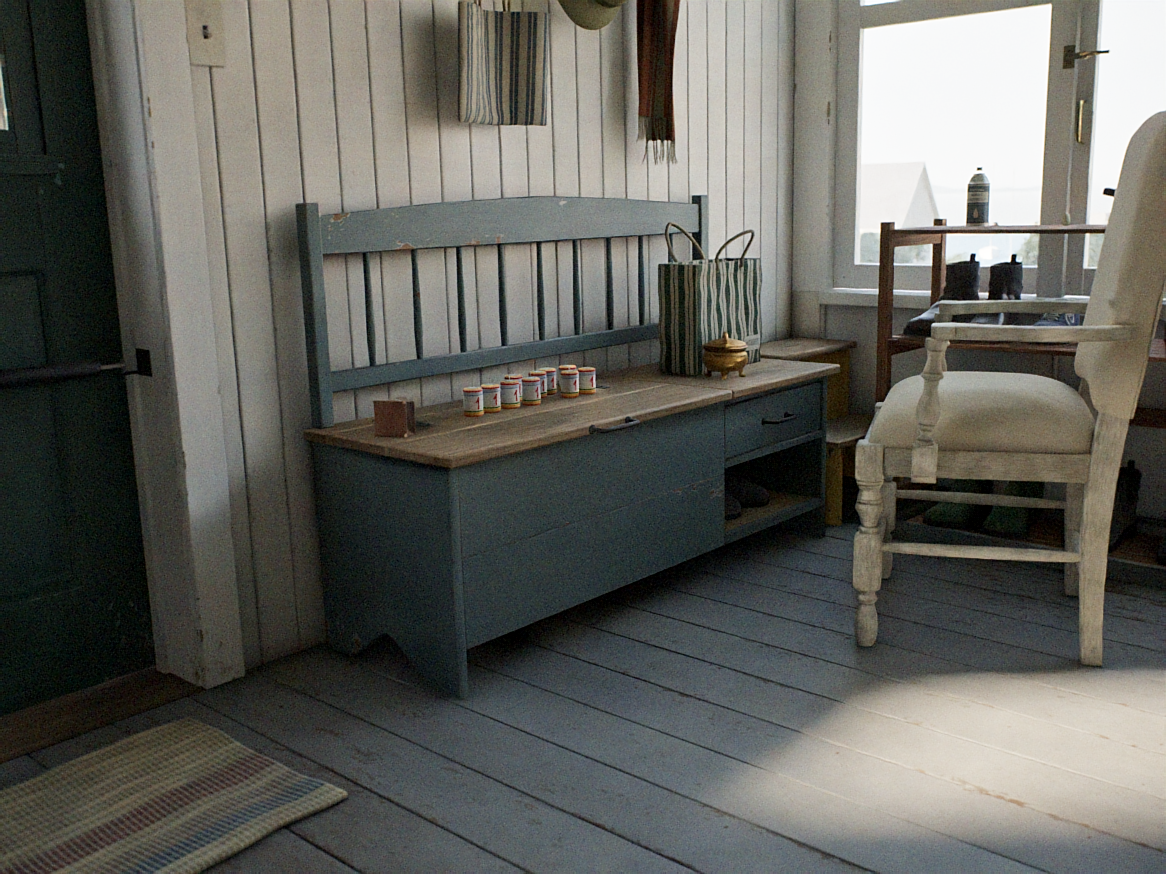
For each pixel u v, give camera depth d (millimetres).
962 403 2186
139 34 1926
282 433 2245
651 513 2451
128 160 2010
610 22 2807
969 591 2588
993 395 2192
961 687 2086
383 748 1909
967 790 1726
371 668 2242
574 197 2713
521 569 2168
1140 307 1998
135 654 2216
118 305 2103
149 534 2173
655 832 1633
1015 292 2921
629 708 2037
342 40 2240
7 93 1904
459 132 2488
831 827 1635
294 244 2212
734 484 2942
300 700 2104
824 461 2980
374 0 2284
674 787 1757
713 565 2820
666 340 2847
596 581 2339
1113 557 2685
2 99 1908
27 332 2003
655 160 2948
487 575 2102
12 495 2014
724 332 2740
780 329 3545
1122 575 2621
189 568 2124
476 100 2408
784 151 3446
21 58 1912
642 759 1849
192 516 2096
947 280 3015
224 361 2129
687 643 2327
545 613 2234
